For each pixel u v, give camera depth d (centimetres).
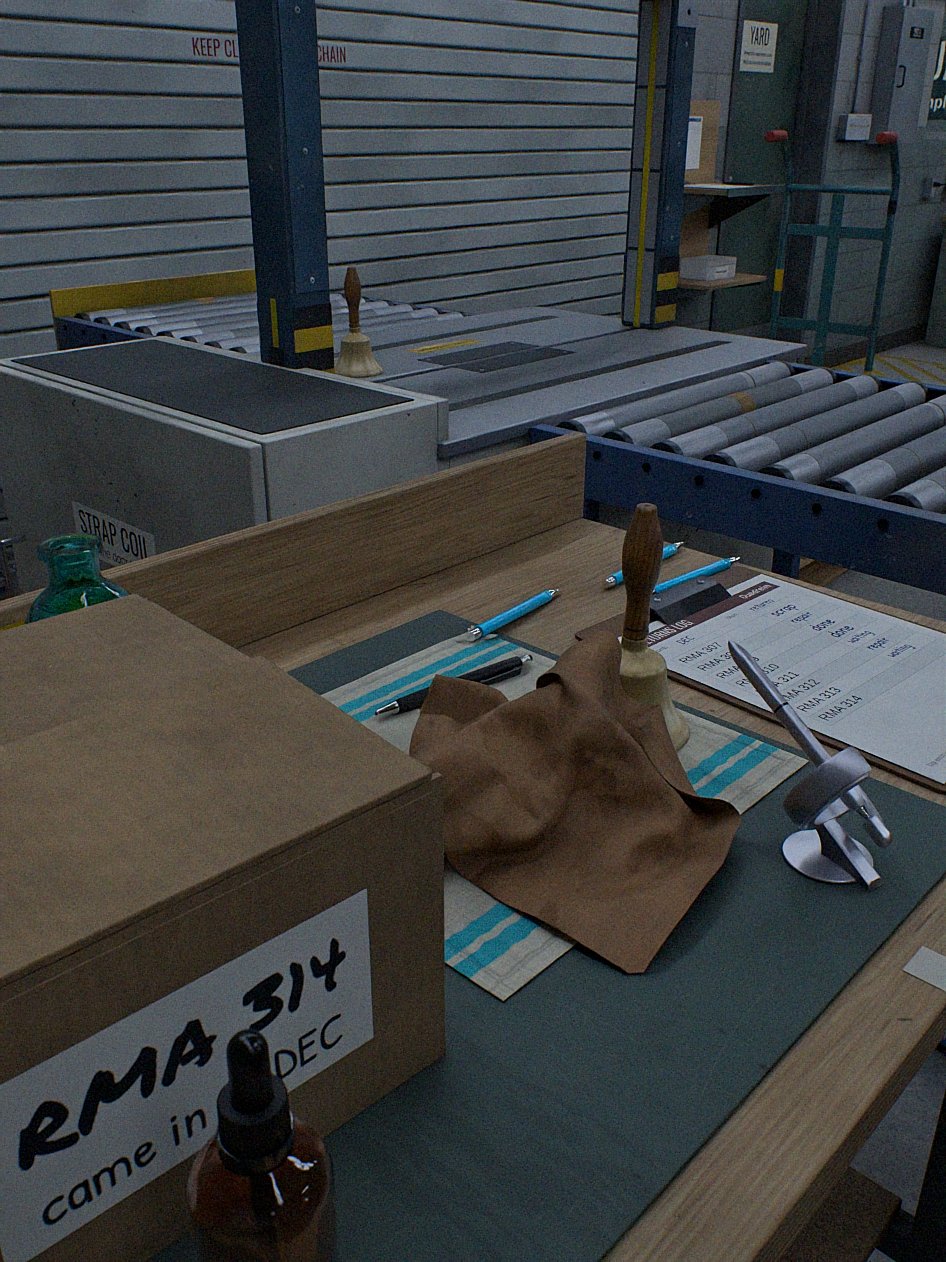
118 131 276.5
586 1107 46.7
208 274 249.6
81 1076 35.5
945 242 654.3
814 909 58.5
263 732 44.6
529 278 403.3
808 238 560.2
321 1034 42.9
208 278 249.8
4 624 72.5
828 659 85.5
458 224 369.9
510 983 53.2
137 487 135.5
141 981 36.1
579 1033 50.5
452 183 362.7
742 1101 47.2
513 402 156.8
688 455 138.6
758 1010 51.9
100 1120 36.6
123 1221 38.8
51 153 266.1
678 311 491.7
